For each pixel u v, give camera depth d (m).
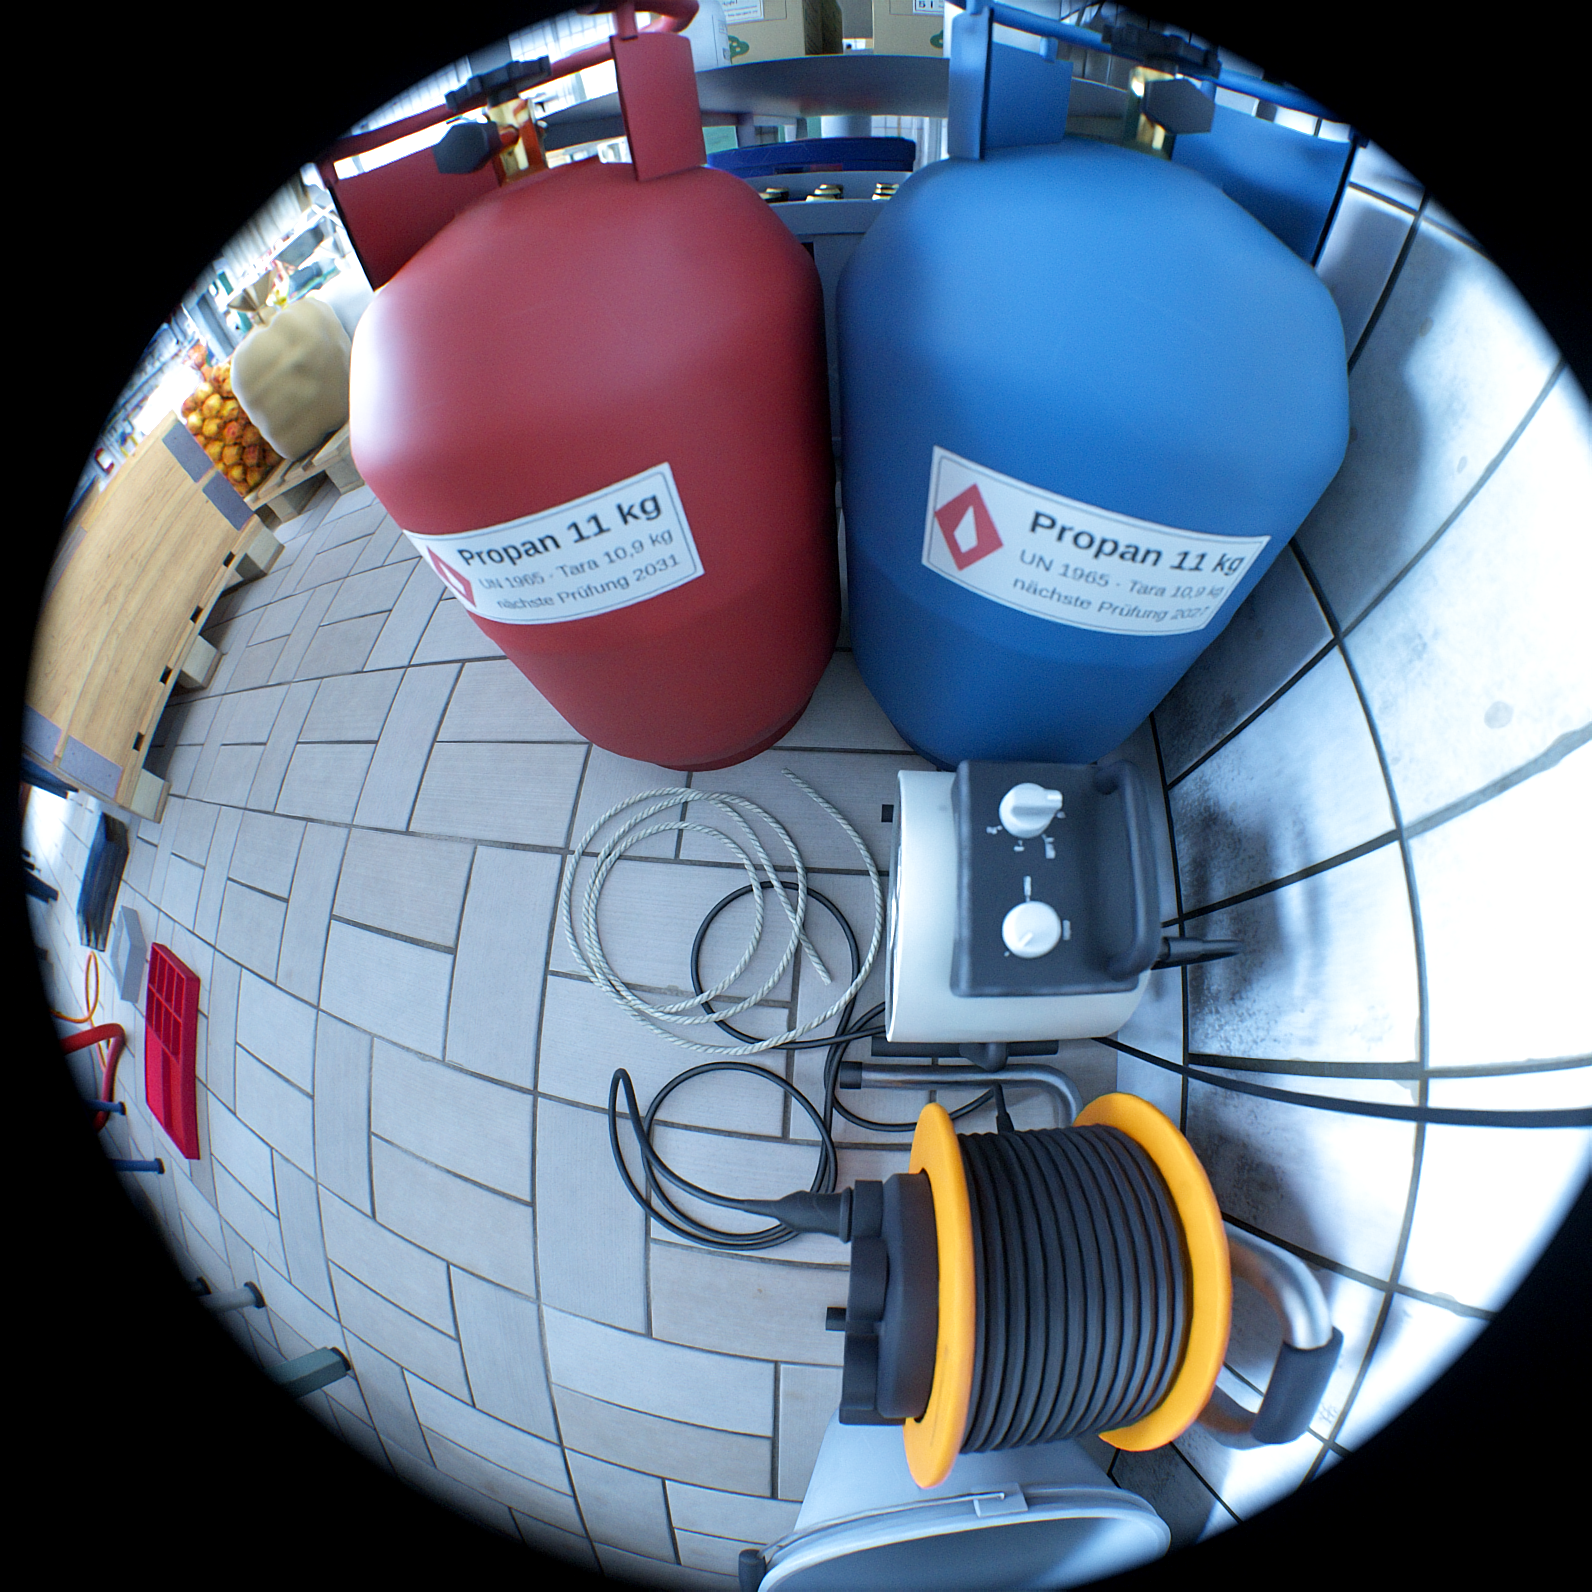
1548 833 0.093
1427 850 0.167
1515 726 0.112
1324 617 0.245
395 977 0.451
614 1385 0.285
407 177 0.090
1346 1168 0.168
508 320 0.127
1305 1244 0.171
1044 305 0.133
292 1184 0.325
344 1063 0.406
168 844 0.510
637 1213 0.374
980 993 0.238
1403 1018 0.164
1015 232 0.120
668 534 0.239
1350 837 0.227
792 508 0.290
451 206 0.131
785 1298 0.343
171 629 0.515
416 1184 0.361
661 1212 0.375
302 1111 0.372
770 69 0.146
